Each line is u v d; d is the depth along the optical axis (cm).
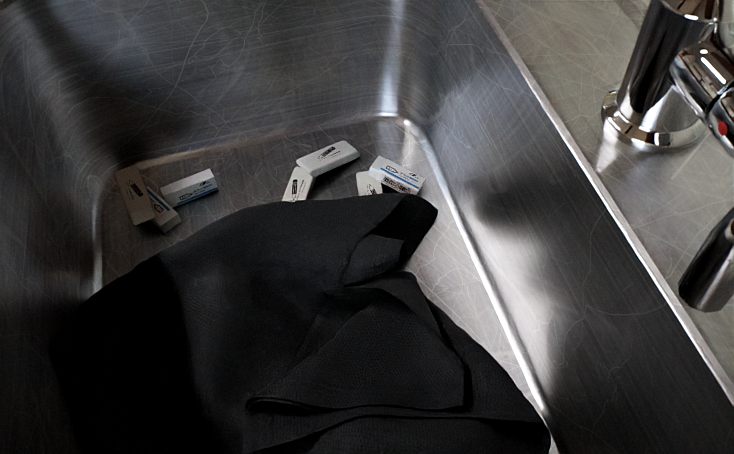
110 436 42.4
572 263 36.5
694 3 28.0
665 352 29.5
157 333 47.0
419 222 52.6
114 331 47.9
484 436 38.5
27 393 36.1
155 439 42.8
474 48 44.4
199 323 44.3
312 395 41.6
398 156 57.8
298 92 57.1
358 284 46.9
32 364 37.5
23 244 40.6
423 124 58.6
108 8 47.5
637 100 32.7
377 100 59.8
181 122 56.3
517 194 42.0
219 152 58.9
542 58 38.5
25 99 46.9
